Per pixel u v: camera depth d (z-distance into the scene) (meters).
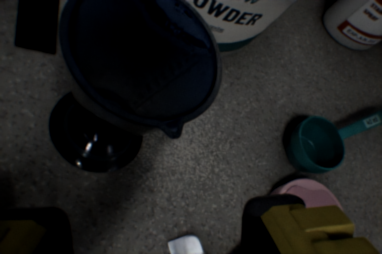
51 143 0.292
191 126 0.348
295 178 0.381
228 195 0.343
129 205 0.303
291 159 0.375
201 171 0.339
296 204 0.089
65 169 0.291
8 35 0.304
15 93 0.293
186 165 0.334
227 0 0.303
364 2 0.424
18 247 0.076
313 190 0.363
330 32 0.463
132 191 0.307
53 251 0.078
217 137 0.357
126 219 0.299
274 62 0.417
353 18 0.439
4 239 0.077
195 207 0.326
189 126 0.347
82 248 0.280
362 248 0.076
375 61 0.491
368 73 0.478
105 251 0.286
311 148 0.400
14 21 0.309
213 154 0.349
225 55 0.383
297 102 0.414
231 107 0.374
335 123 0.428
